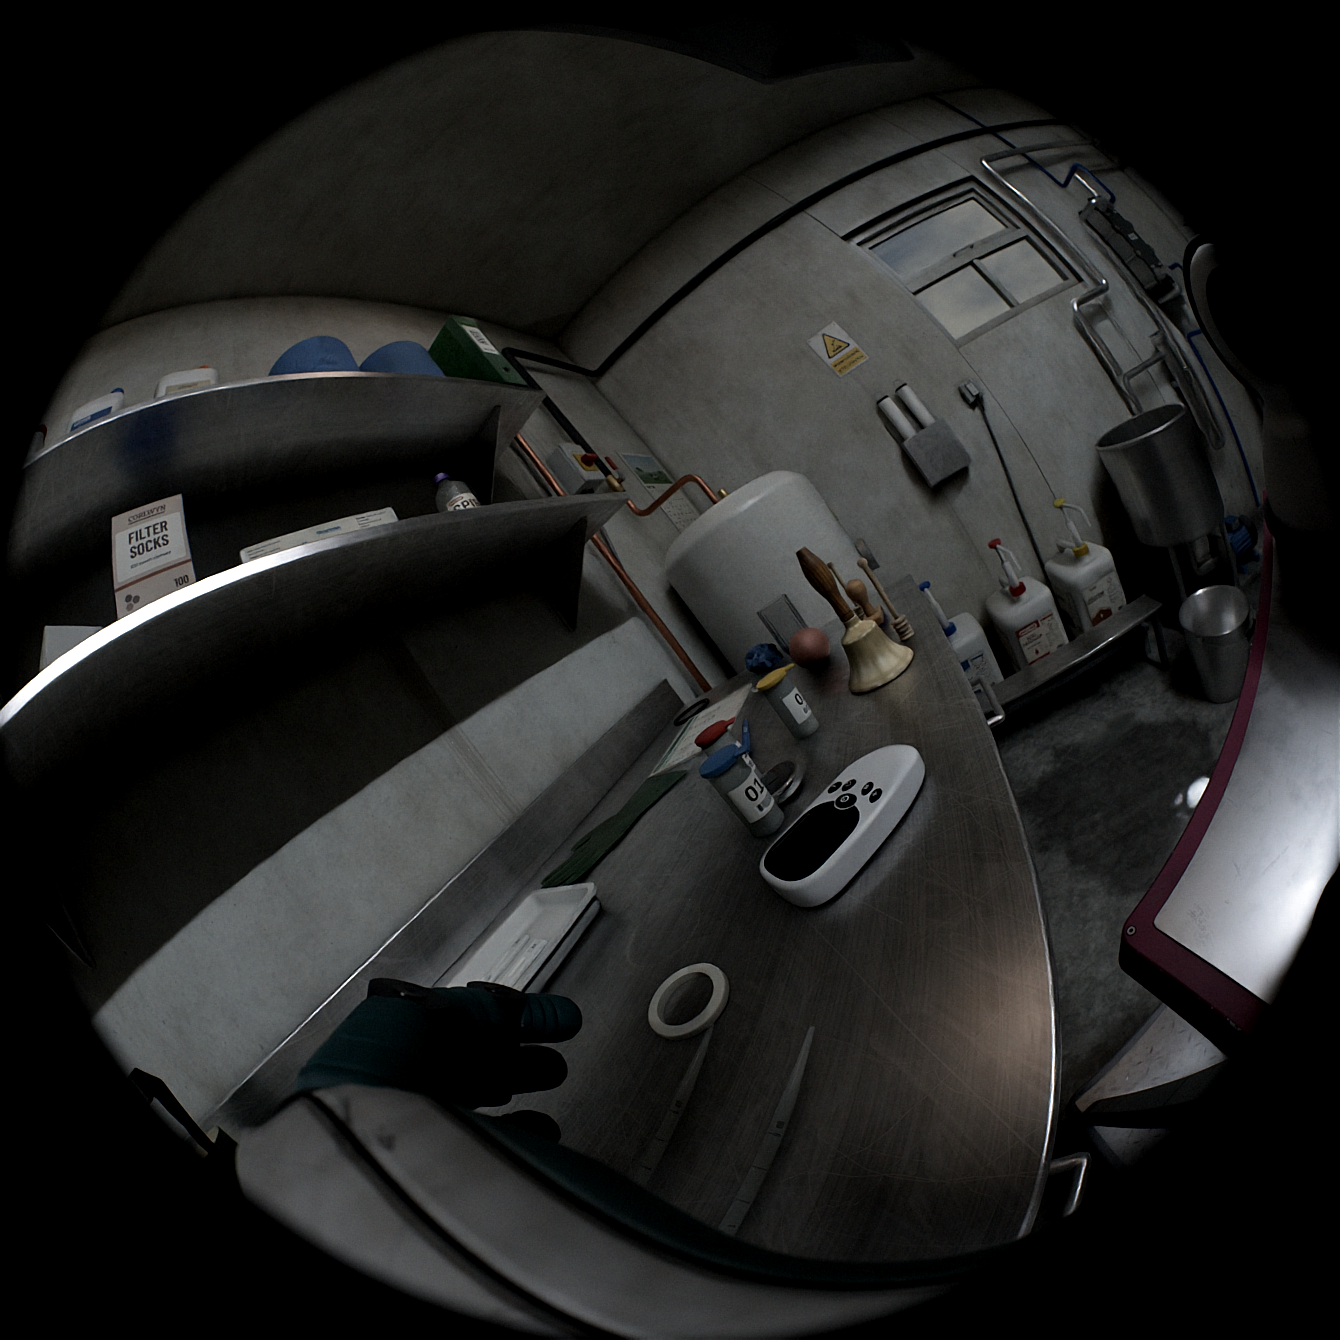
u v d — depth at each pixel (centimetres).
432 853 46.9
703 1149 9.1
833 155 73.1
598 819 61.6
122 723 14.6
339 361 40.6
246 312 38.3
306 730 40.6
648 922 28.8
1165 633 86.4
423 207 55.1
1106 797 73.7
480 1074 5.5
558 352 164.5
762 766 42.4
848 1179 5.4
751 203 103.0
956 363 110.0
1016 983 8.8
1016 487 120.7
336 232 42.4
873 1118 7.5
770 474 95.5
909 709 32.1
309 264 46.2
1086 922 53.1
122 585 13.9
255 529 41.5
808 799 31.1
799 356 134.7
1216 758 43.6
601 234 111.1
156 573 18.0
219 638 24.5
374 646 53.3
